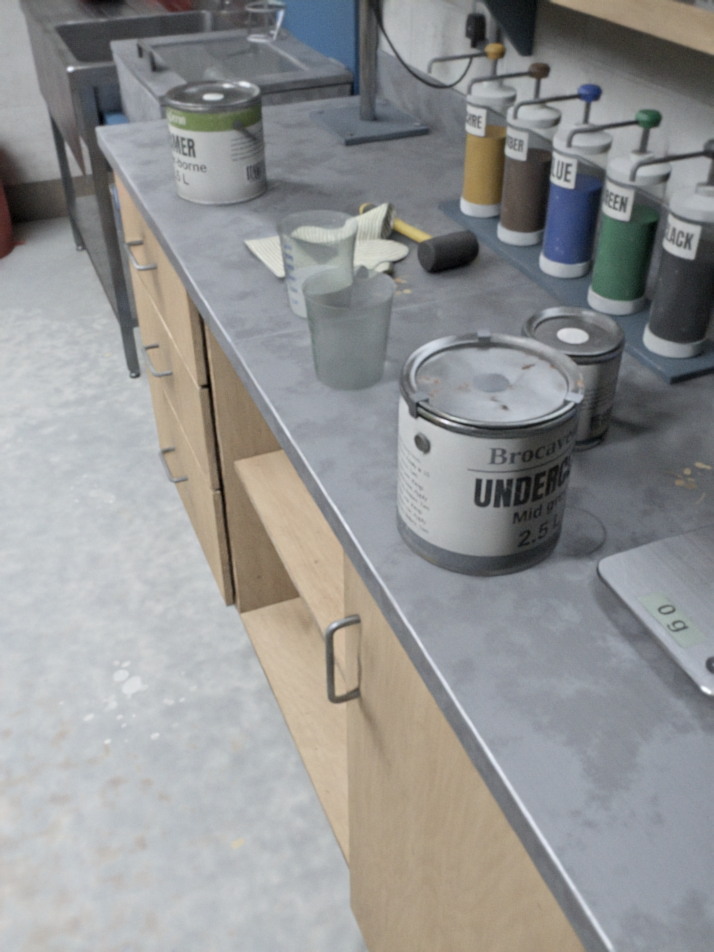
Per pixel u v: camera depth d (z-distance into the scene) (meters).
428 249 1.301
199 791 1.684
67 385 2.816
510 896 0.751
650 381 1.083
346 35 2.047
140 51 2.174
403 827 1.009
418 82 1.876
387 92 2.023
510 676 0.732
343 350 1.130
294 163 1.705
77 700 1.853
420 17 1.838
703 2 0.982
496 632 0.769
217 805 1.661
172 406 1.939
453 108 1.768
